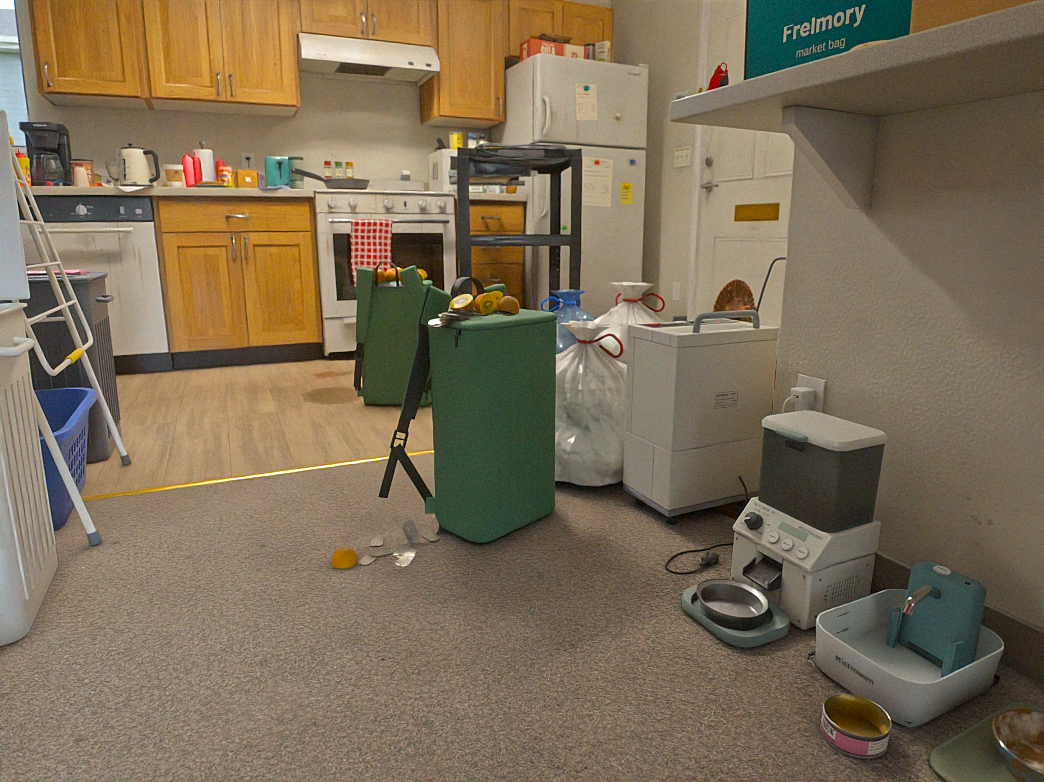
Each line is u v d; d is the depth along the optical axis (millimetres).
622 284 2241
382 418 2450
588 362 1767
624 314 2208
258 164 3773
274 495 1717
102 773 806
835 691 965
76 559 1361
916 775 804
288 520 1565
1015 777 785
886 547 1211
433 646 1082
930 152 1060
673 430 1457
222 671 1012
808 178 1291
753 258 3528
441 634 1115
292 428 2321
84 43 3036
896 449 1174
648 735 884
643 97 3913
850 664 942
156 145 3534
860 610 1068
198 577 1296
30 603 1119
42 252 1735
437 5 3697
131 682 981
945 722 894
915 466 1142
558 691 973
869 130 1130
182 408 2591
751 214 3501
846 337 1249
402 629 1129
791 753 847
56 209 2912
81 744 853
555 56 3627
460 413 1381
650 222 4332
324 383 3035
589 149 3835
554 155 2927
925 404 1114
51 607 1179
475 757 846
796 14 1060
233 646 1076
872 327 1195
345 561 1337
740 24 3426
